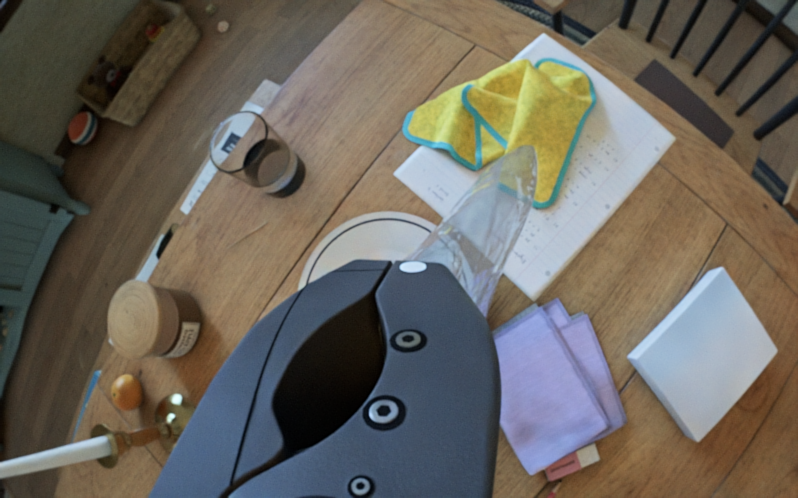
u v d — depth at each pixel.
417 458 0.077
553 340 0.470
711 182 0.452
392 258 0.506
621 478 0.458
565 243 0.481
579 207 0.480
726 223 0.450
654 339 0.428
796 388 0.420
